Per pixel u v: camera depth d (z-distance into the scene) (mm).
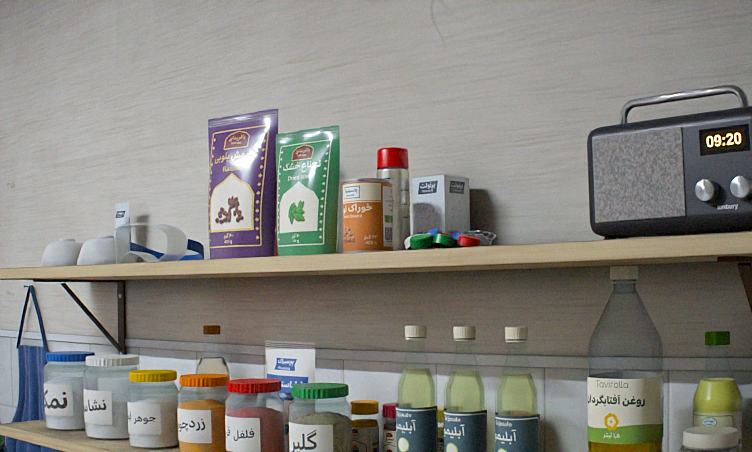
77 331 2137
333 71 1654
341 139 1634
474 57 1466
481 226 1444
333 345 1625
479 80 1458
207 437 1557
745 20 1187
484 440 1277
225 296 1807
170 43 1958
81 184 2151
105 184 2085
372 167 1587
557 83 1370
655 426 1102
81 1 2203
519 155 1407
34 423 1915
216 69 1856
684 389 1222
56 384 1833
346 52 1637
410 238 1272
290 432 1416
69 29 2230
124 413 1741
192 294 1870
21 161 2346
